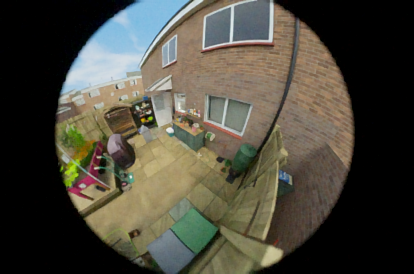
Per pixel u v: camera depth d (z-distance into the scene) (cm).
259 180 84.3
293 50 46.3
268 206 35.2
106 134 256.9
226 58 131.7
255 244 15.5
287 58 62.1
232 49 112.5
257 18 44.6
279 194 124.1
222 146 265.1
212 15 75.9
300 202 60.7
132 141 321.0
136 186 159.5
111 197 98.7
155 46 247.9
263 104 132.0
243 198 93.6
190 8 69.0
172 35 169.4
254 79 121.1
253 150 164.7
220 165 255.3
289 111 99.9
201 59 168.4
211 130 267.9
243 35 81.0
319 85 43.8
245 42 86.5
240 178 211.9
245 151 162.8
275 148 90.9
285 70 75.3
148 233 72.6
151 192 157.9
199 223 69.4
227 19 71.2
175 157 273.8
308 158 89.7
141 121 379.0
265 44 69.4
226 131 228.2
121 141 194.4
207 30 108.4
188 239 49.5
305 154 94.1
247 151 162.3
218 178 215.0
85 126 151.8
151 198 144.4
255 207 46.5
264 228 22.0
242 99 158.1
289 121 105.9
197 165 252.6
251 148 164.2
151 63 360.1
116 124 279.0
